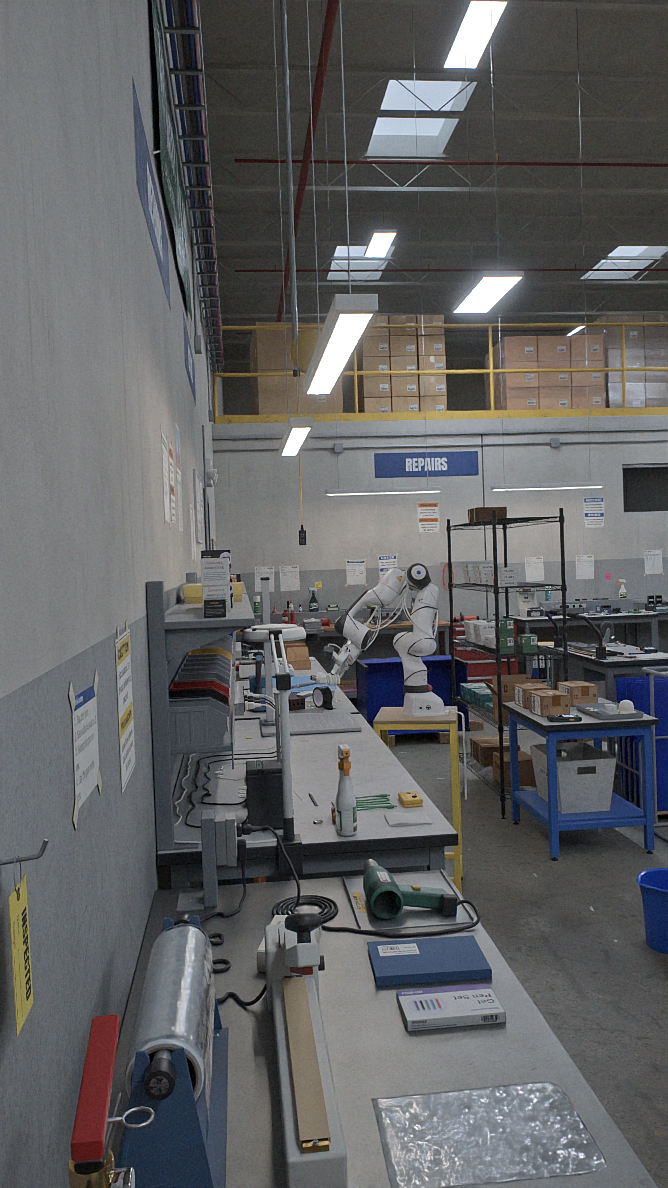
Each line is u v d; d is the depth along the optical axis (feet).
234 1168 3.774
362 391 35.482
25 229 3.361
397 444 33.531
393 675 27.323
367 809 8.220
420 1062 4.512
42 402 3.545
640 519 34.566
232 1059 4.600
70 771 3.831
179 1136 3.537
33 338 3.427
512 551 34.063
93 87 5.325
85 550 4.421
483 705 20.017
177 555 11.242
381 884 6.301
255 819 7.683
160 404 9.451
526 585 18.515
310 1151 3.532
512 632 18.481
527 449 34.052
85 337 4.671
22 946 2.652
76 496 4.227
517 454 34.015
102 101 5.709
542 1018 4.895
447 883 6.925
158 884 7.361
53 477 3.705
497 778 19.102
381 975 5.337
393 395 35.177
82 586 4.297
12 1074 2.744
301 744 11.254
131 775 5.878
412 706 13.997
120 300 6.263
